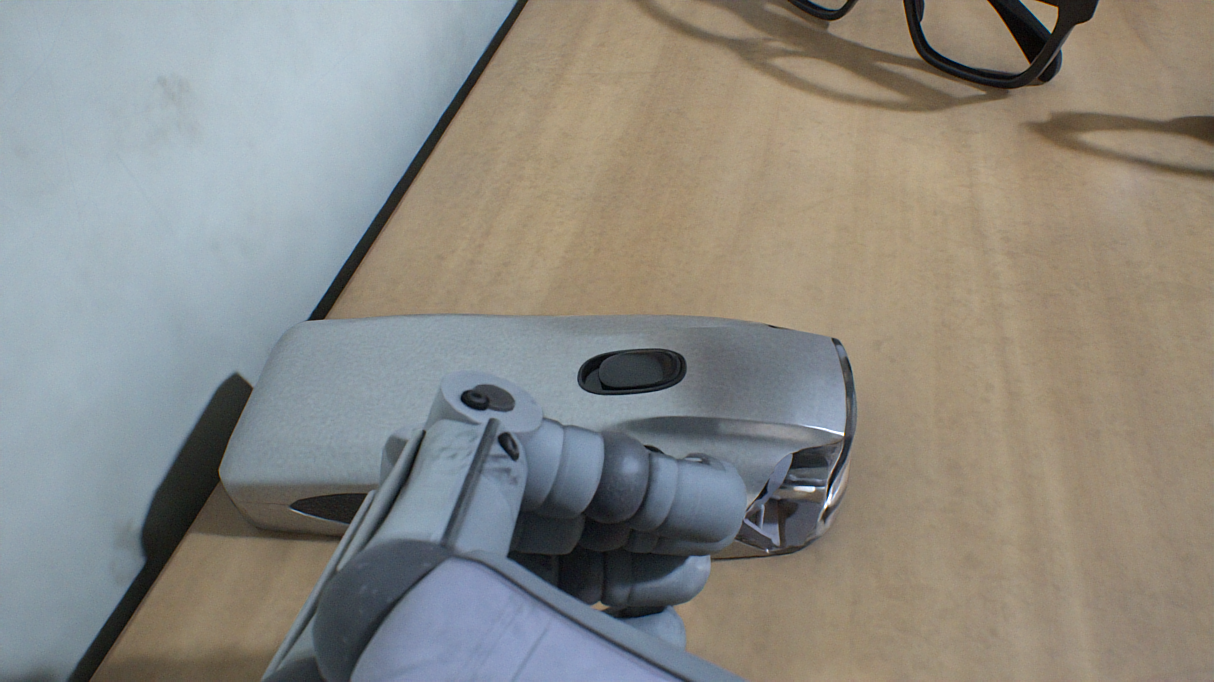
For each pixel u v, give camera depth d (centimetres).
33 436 17.2
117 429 19.4
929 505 19.0
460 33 34.6
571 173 28.6
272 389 19.5
